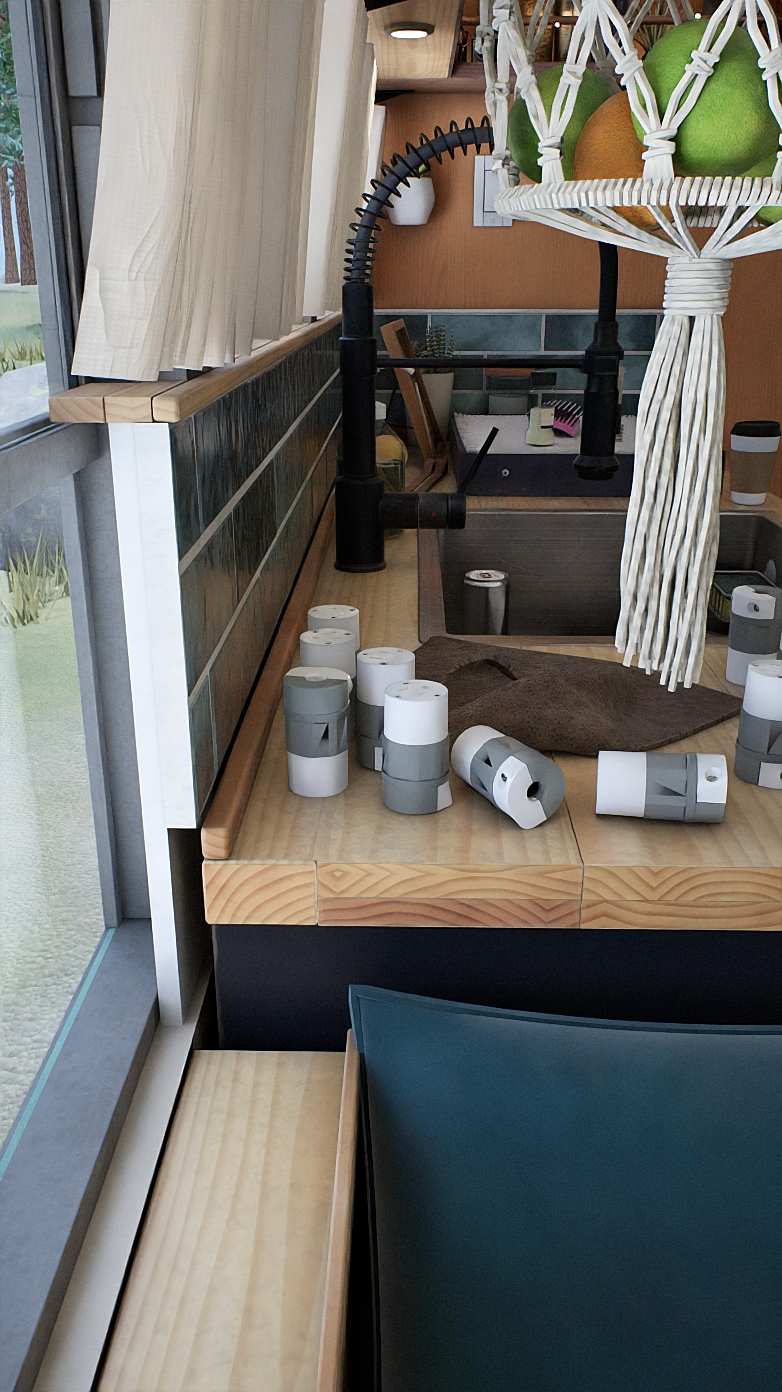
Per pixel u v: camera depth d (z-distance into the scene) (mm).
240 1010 655
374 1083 599
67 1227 485
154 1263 496
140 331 391
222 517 672
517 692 738
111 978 656
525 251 2033
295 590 1048
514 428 1853
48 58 530
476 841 624
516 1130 564
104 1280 481
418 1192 574
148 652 563
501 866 600
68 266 563
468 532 1496
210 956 709
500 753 645
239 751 693
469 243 2030
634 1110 556
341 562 1194
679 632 651
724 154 489
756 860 604
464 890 606
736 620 849
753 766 690
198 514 589
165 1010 640
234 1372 447
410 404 1776
